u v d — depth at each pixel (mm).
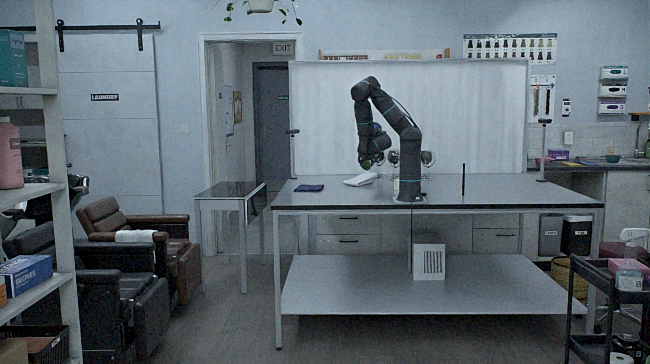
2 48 1835
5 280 1834
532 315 3686
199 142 5058
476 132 4269
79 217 3586
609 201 4484
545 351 3157
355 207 3059
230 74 7445
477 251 4555
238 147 8027
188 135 5050
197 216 4112
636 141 4947
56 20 4906
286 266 4859
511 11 4862
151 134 4989
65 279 2064
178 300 3837
